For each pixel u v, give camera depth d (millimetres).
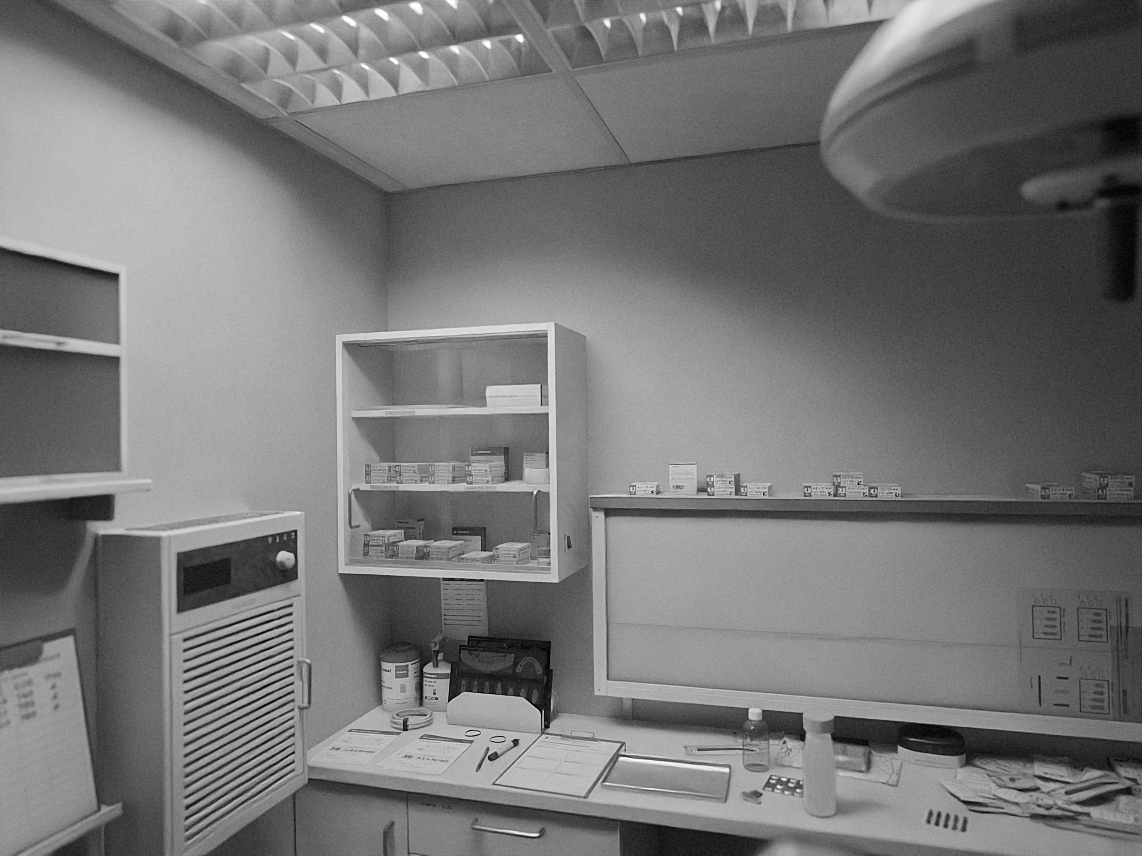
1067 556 1744
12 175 1263
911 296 1946
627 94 1708
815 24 1436
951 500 1789
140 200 1504
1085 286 1836
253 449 1797
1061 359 1849
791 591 1918
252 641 1565
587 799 1680
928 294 1935
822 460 2006
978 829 1528
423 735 2044
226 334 1720
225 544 1496
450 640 2311
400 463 2193
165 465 1552
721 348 2083
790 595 1918
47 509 1312
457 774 1810
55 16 1340
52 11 1335
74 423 1300
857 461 1982
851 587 1877
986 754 1879
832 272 2001
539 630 2230
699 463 2098
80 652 1366
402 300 2363
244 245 1779
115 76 1454
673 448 2119
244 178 1783
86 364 1318
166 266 1562
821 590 1897
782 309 2037
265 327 1843
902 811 1604
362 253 2248
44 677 1286
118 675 1380
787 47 1510
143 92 1515
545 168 2175
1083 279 1837
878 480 1967
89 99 1401
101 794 1390
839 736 1991
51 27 1333
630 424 2154
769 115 1832
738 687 1954
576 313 2201
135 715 1369
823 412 2006
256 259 1817
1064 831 1516
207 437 1661
